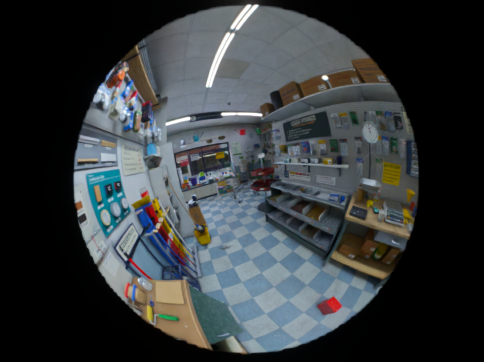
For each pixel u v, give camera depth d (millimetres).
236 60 901
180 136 3986
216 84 1566
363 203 536
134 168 717
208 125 4325
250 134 4998
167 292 158
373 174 489
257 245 1541
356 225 727
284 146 1739
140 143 854
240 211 2824
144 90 444
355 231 724
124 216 373
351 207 603
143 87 378
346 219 563
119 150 389
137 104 510
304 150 1353
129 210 483
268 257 1243
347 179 887
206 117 2242
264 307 436
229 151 5328
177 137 3923
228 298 602
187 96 1649
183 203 1774
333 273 528
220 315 214
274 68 1156
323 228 961
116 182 335
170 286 214
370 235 355
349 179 857
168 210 1306
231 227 2165
